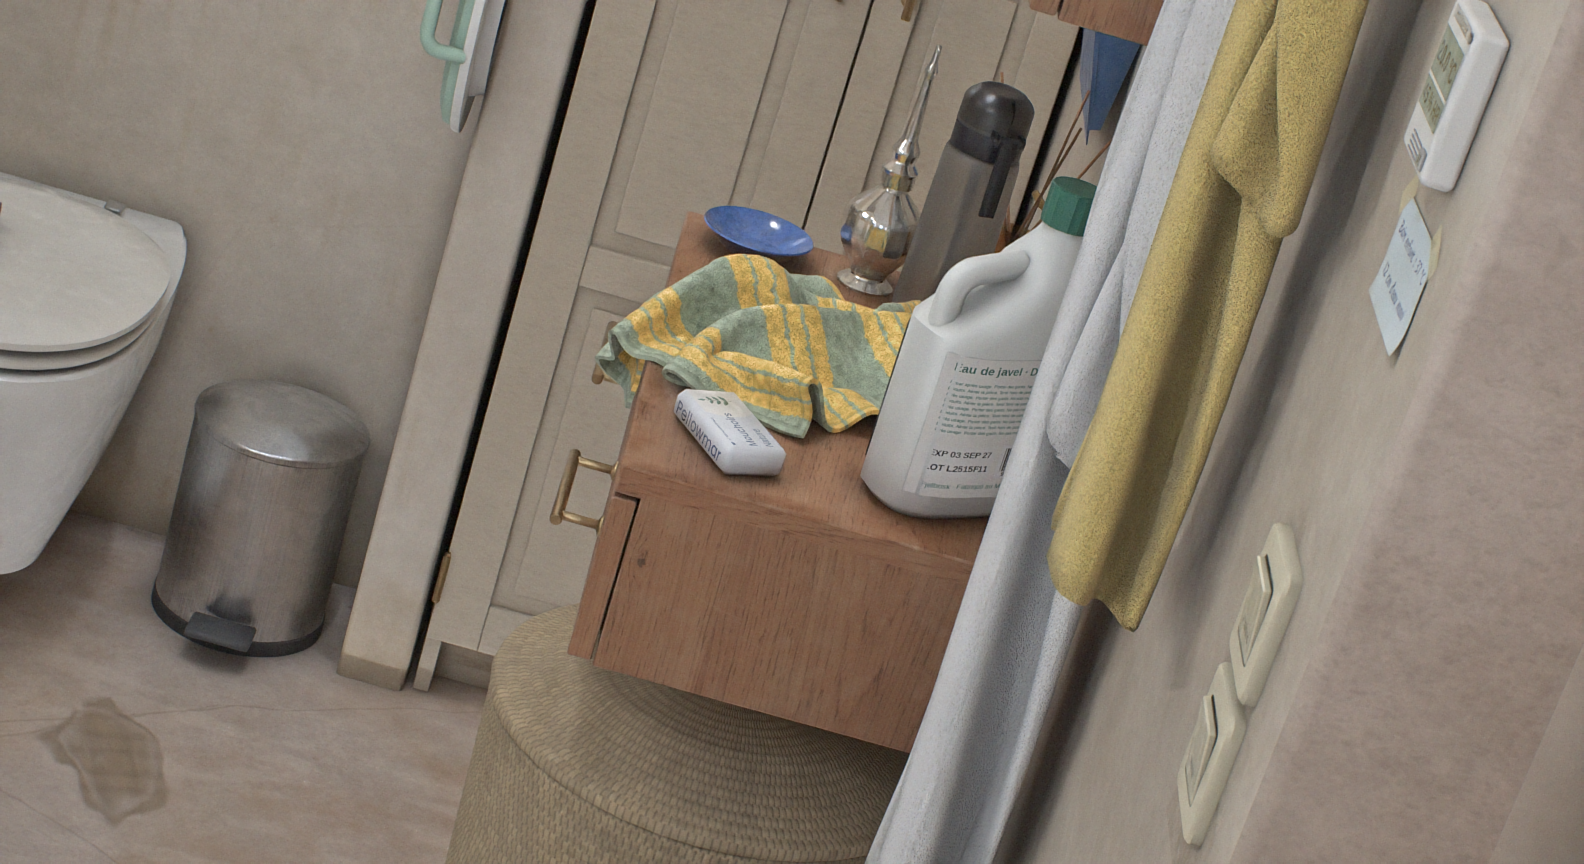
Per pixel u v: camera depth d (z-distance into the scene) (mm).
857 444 2627
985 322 2463
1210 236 1905
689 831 2611
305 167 3743
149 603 3781
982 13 3403
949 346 2457
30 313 3326
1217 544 1977
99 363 3379
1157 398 1932
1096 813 2121
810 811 2663
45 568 3786
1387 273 1728
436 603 3706
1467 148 1626
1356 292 1793
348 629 3733
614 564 2499
